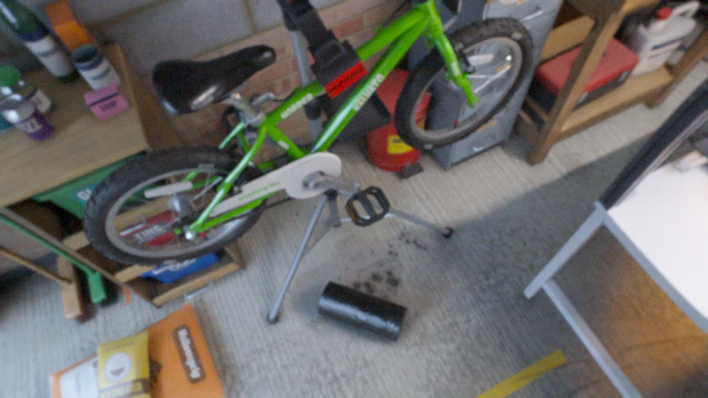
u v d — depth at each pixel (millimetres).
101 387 1517
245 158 861
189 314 1761
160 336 1683
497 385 1607
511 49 1030
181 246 1076
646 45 1870
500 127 1955
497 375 1624
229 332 1781
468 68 921
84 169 1085
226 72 706
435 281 1820
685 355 1611
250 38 1526
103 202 813
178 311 1771
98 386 1530
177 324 1723
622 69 1845
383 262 1879
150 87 1503
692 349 1620
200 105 689
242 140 877
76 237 1278
